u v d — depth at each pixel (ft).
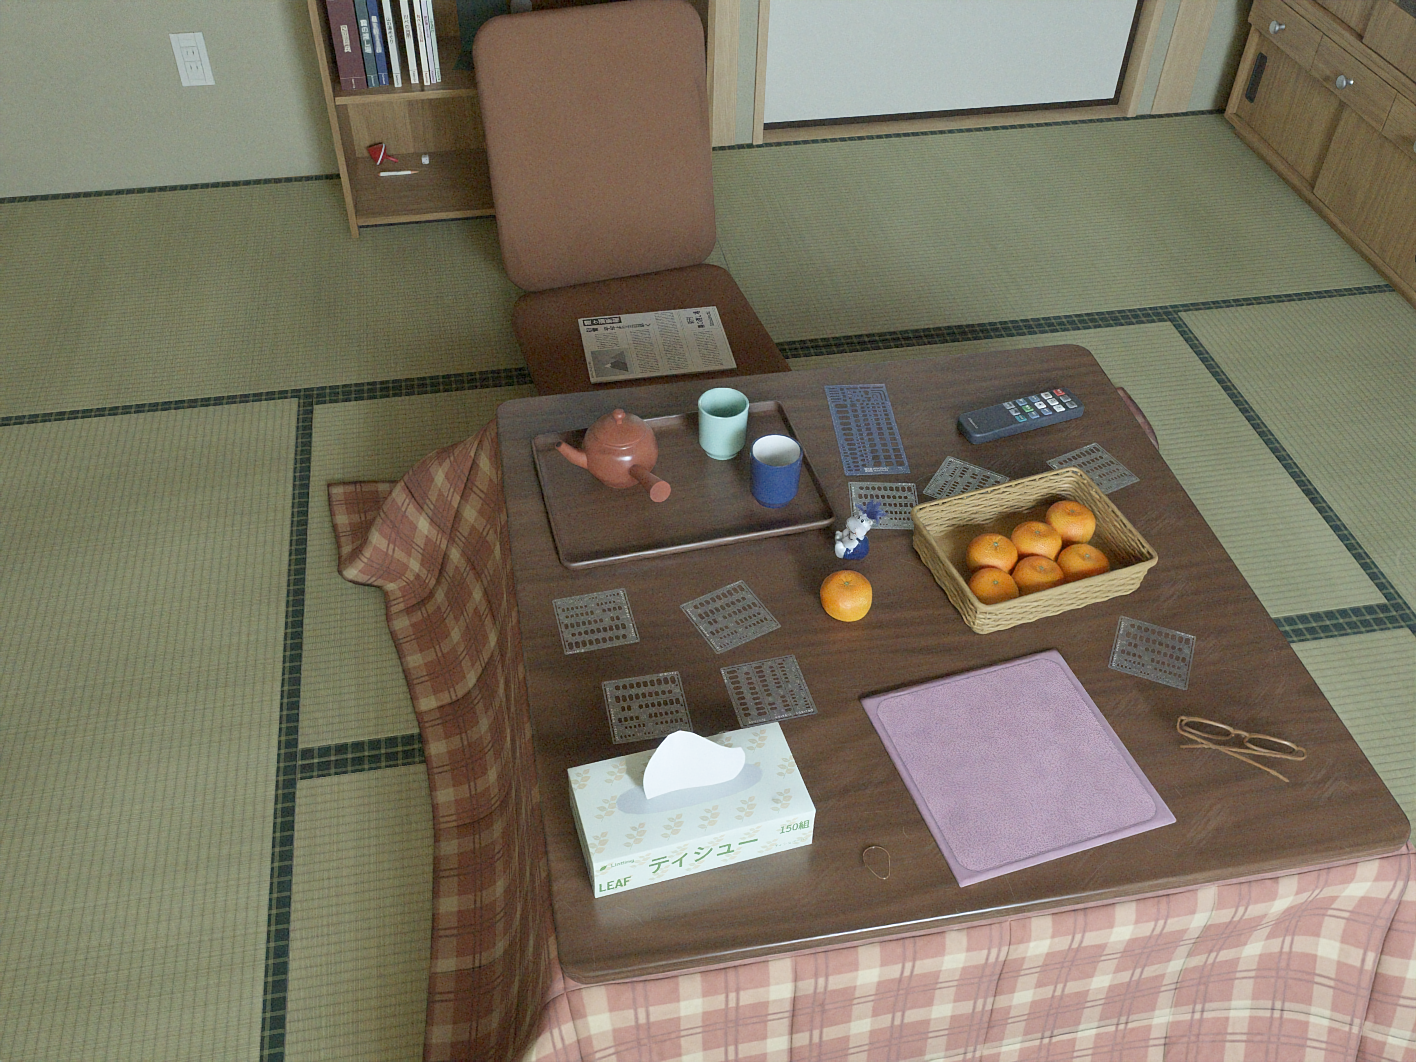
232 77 9.632
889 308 9.042
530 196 8.272
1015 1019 4.651
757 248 9.581
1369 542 7.411
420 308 8.948
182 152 9.949
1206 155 10.739
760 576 5.298
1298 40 9.758
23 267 9.237
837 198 10.129
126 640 6.725
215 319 8.814
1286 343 8.816
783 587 5.255
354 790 6.079
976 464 5.828
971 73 10.872
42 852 5.813
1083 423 6.053
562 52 7.938
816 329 8.844
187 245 9.483
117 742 6.256
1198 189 10.325
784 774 4.350
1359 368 8.622
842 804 4.505
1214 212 10.069
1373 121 9.057
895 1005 4.457
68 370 8.376
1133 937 4.442
